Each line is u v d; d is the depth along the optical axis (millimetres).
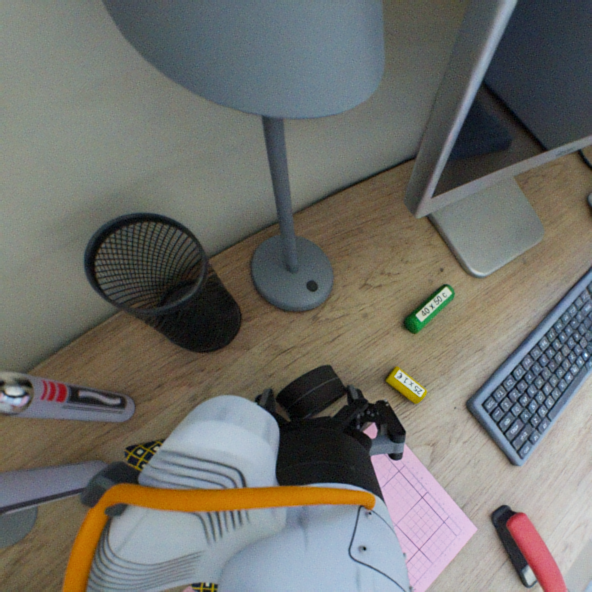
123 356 232
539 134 194
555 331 383
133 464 226
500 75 118
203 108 154
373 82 101
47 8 90
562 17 105
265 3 65
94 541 59
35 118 108
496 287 378
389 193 330
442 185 178
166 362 244
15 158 114
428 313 310
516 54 111
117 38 106
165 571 75
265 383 273
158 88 130
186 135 161
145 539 64
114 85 117
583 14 110
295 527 80
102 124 127
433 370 337
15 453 200
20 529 197
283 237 219
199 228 230
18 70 96
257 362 271
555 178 440
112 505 58
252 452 62
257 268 260
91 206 155
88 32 99
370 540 84
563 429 407
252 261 259
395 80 227
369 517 93
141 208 180
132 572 70
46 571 203
